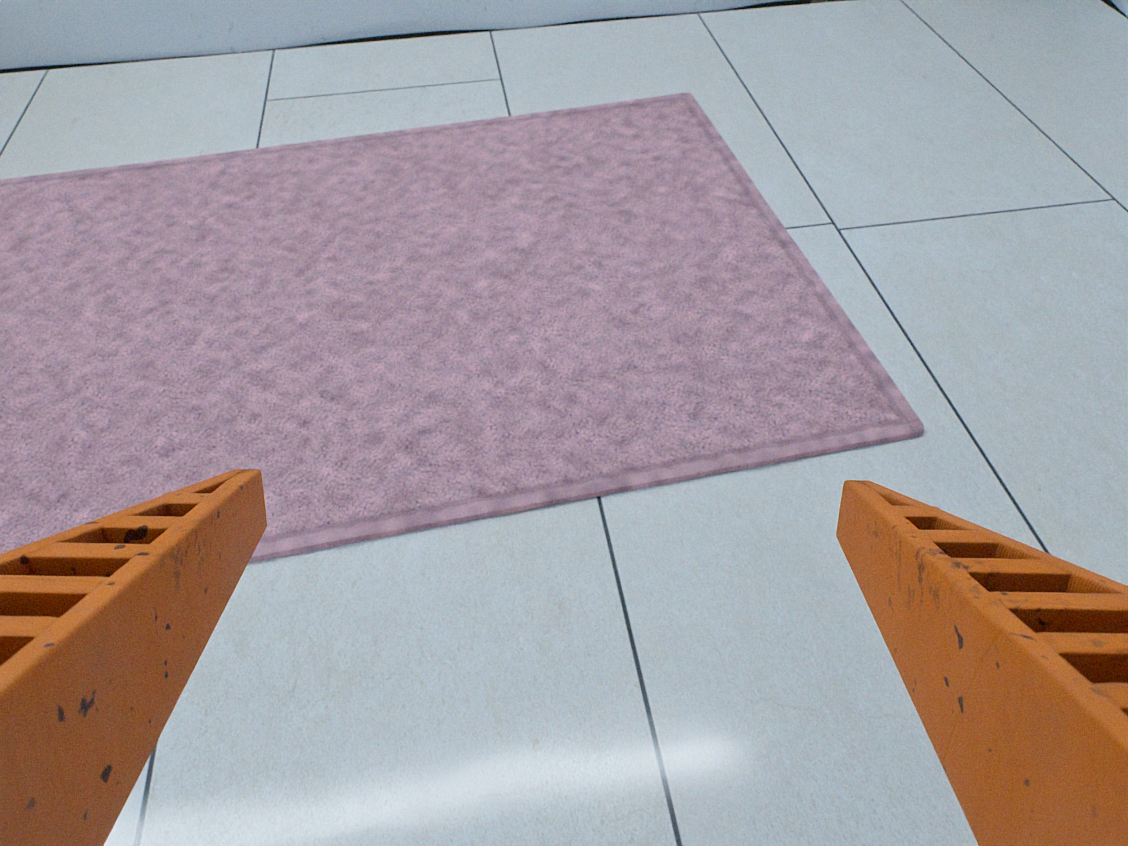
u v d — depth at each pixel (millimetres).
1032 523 391
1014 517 394
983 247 534
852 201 571
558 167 601
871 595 129
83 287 520
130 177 605
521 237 545
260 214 570
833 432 426
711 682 343
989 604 98
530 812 310
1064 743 80
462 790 316
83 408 450
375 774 321
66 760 86
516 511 402
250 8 728
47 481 416
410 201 576
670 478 410
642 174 593
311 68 725
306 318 496
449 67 721
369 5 748
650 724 331
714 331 480
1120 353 466
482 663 350
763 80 692
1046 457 418
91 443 433
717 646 353
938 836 302
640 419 435
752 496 406
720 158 605
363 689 344
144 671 102
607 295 504
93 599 94
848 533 140
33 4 707
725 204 565
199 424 440
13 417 447
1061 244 534
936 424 434
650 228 549
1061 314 489
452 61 728
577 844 302
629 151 614
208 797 316
